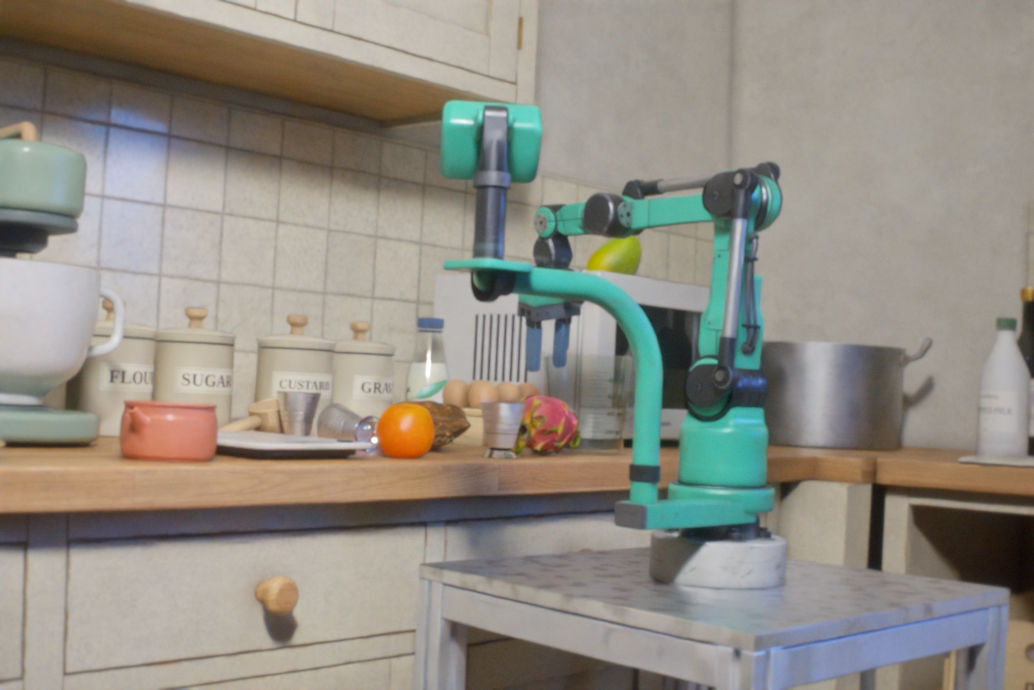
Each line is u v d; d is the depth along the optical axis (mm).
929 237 2629
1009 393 2113
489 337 2110
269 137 2016
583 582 1309
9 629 1105
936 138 2630
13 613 1108
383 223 2191
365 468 1356
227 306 1961
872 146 2730
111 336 1476
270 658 1315
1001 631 1343
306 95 2005
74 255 1772
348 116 2144
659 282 2074
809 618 1141
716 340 1368
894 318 2672
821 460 2039
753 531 1348
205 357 1730
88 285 1369
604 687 1730
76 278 1349
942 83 2627
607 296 1218
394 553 1440
